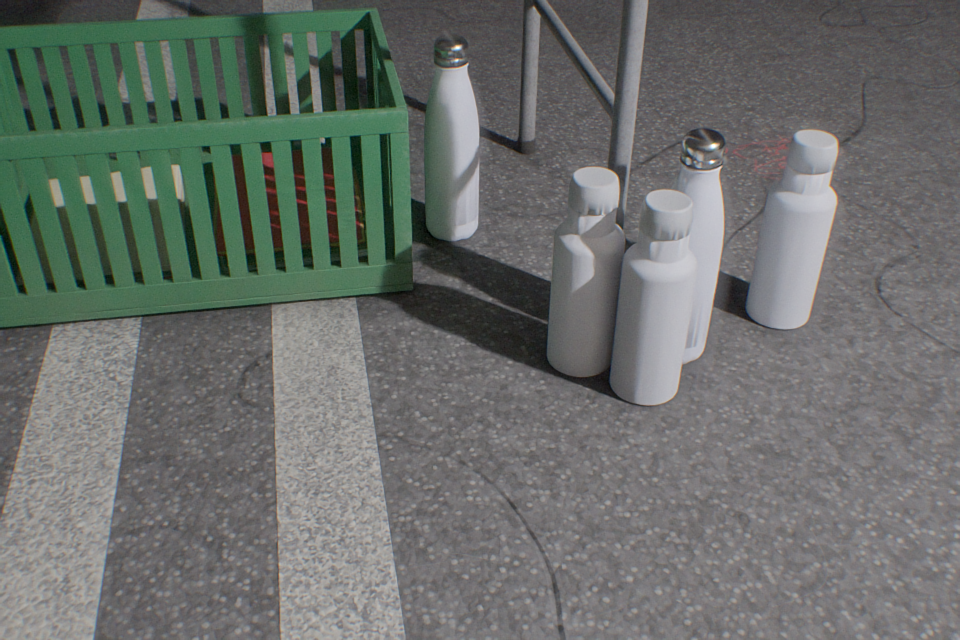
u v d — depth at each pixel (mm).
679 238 958
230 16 1327
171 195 1099
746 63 1843
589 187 982
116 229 1112
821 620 841
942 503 951
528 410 1057
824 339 1160
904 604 855
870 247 1324
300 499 950
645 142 1575
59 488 961
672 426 1037
